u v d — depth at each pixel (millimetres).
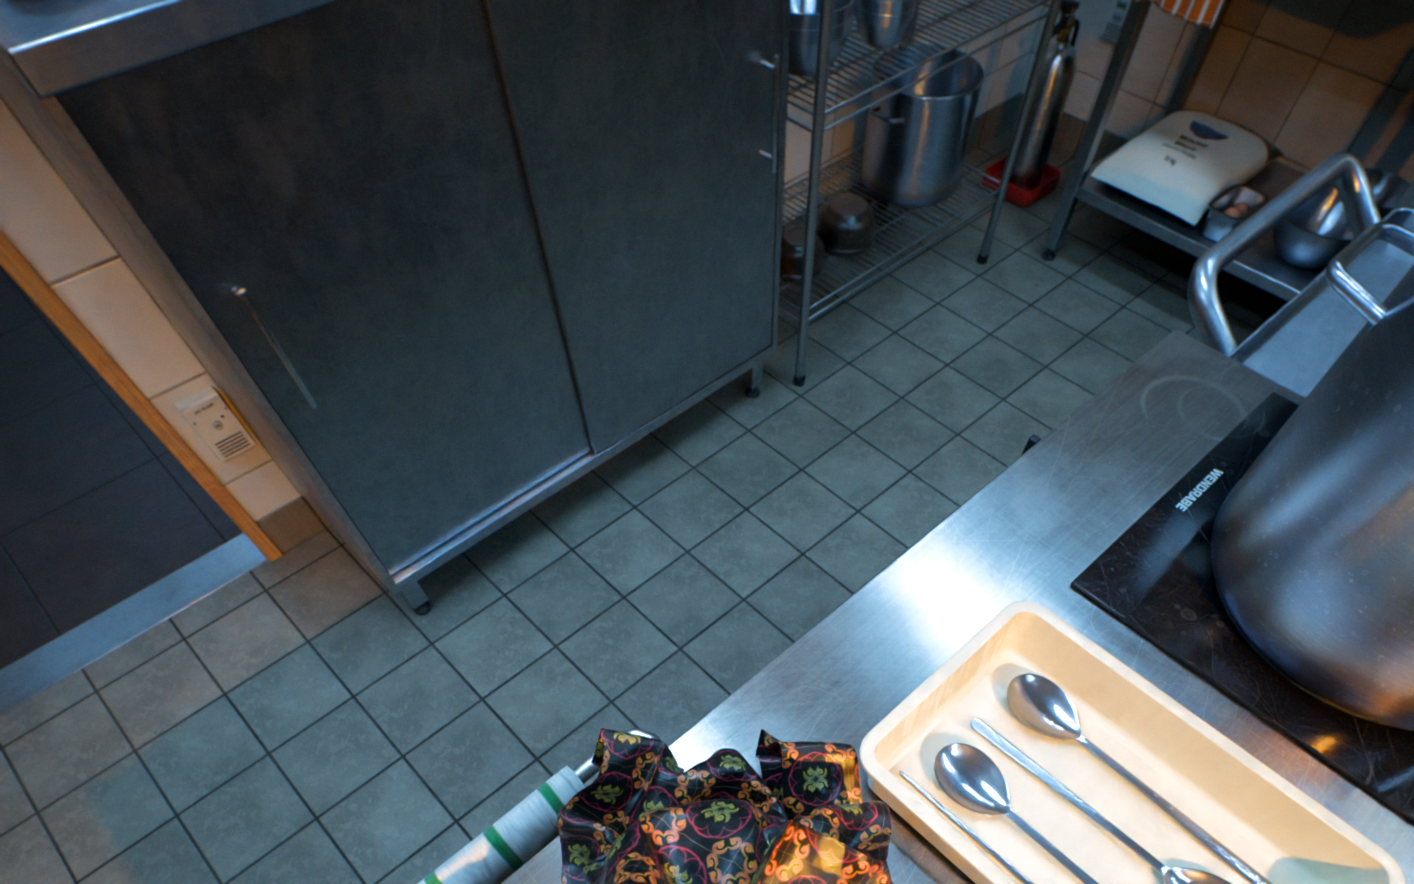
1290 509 441
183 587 1589
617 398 1507
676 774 413
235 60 804
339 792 1378
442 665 1505
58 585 1593
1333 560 419
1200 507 560
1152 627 510
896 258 2144
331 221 966
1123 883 429
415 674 1495
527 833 479
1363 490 392
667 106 1168
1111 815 448
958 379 1907
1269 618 471
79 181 902
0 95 943
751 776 421
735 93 1237
